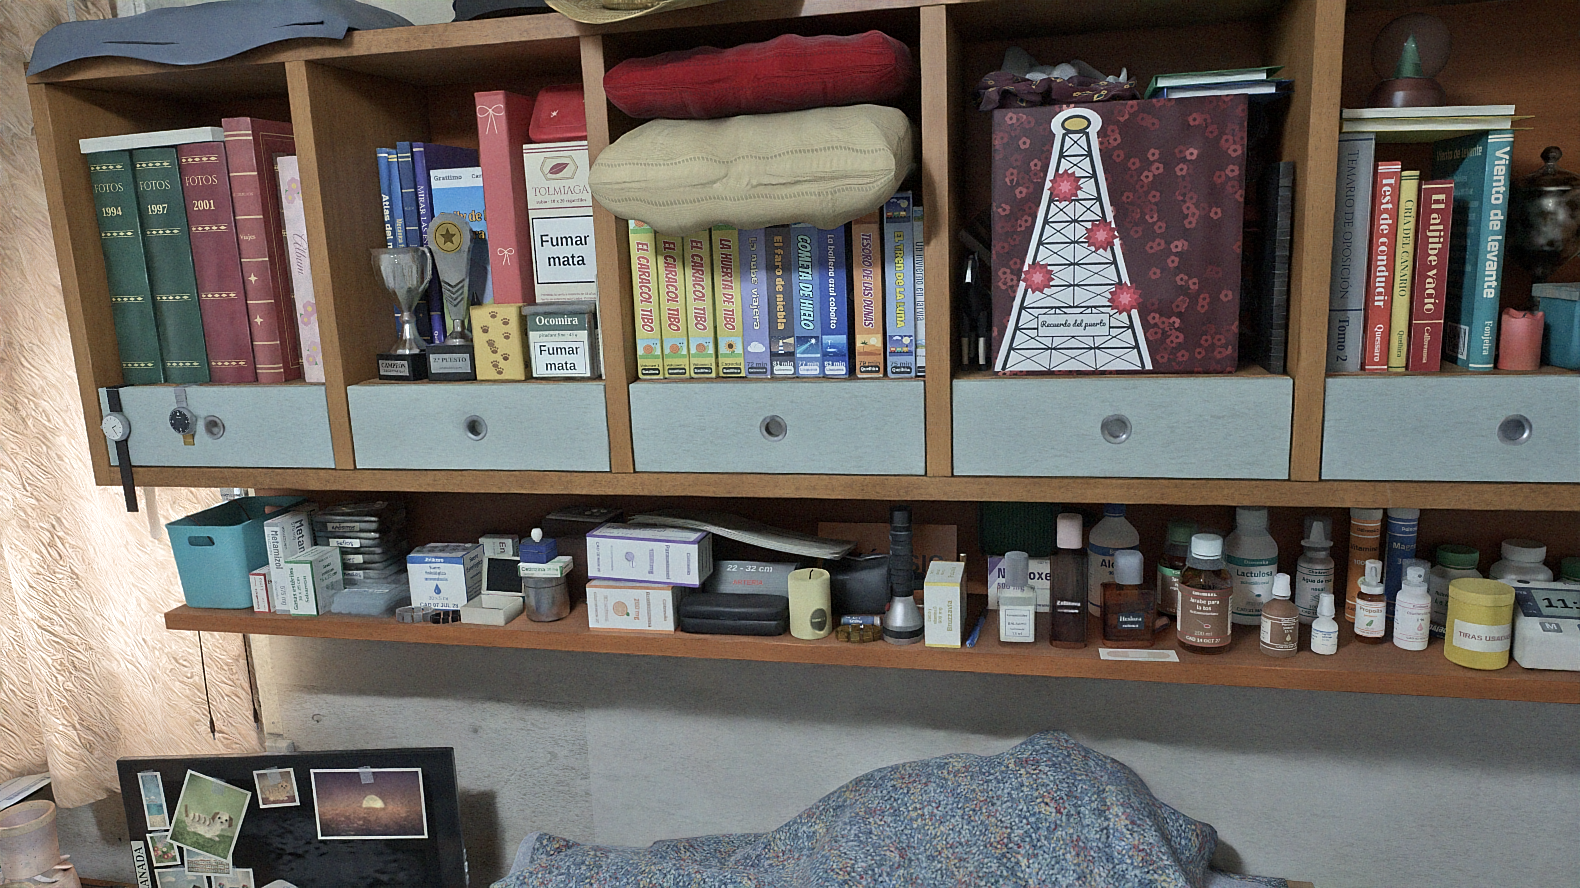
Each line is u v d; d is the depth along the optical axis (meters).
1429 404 1.076
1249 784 1.466
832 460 1.228
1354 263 1.105
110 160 1.399
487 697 1.714
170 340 1.436
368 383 1.374
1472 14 1.224
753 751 1.626
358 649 1.751
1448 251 1.084
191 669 1.702
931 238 1.152
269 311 1.394
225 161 1.372
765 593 1.408
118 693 1.744
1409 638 1.227
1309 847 1.465
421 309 1.432
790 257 1.227
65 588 1.689
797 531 1.518
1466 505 1.085
